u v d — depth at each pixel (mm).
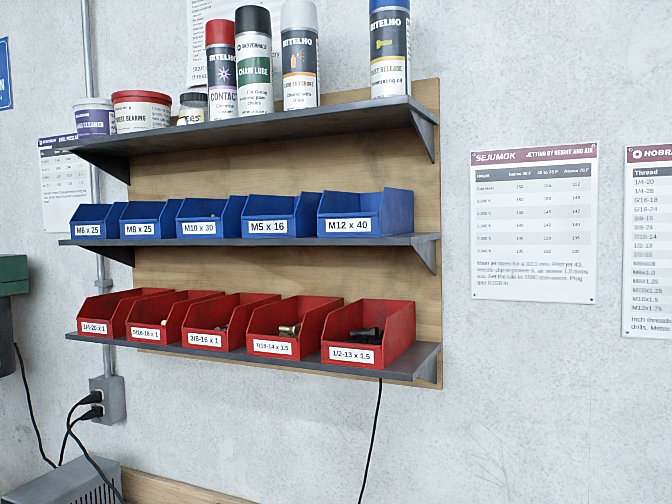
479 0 809
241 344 874
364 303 917
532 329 817
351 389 969
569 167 768
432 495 915
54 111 1271
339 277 945
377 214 701
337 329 814
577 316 786
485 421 862
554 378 808
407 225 829
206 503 1128
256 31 817
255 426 1078
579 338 787
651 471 758
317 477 1020
